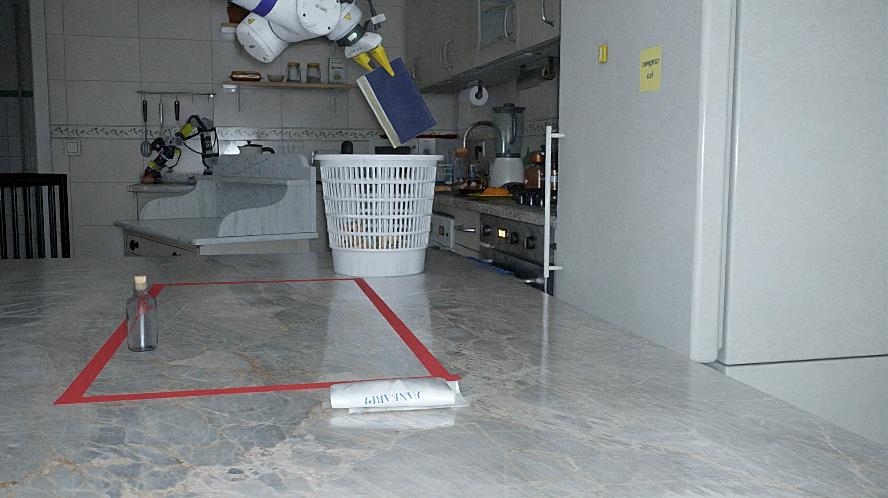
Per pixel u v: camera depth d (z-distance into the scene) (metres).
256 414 0.833
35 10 4.517
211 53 4.781
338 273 1.862
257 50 1.705
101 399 0.881
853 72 1.350
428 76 4.500
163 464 0.695
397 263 1.815
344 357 1.074
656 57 1.421
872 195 1.385
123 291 1.600
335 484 0.654
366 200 1.769
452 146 4.718
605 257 1.637
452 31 3.991
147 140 4.742
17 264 1.999
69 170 4.656
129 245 3.498
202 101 4.795
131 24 4.656
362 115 5.037
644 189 1.475
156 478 0.665
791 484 0.658
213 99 4.809
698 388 0.934
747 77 1.302
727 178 1.326
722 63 1.289
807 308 1.376
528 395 0.904
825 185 1.360
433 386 0.860
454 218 3.084
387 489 0.645
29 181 3.940
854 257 1.389
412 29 4.870
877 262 1.402
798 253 1.360
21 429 0.784
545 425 0.802
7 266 1.961
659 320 1.433
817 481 0.664
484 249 2.646
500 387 0.935
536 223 2.133
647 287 1.472
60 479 0.662
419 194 1.812
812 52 1.327
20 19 6.119
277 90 4.894
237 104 4.841
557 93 3.570
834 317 1.392
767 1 1.297
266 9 1.542
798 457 0.718
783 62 1.316
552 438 0.764
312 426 0.796
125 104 4.692
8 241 6.257
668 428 0.794
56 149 4.627
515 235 2.325
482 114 4.651
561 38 1.830
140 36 4.674
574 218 1.782
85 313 1.371
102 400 0.877
